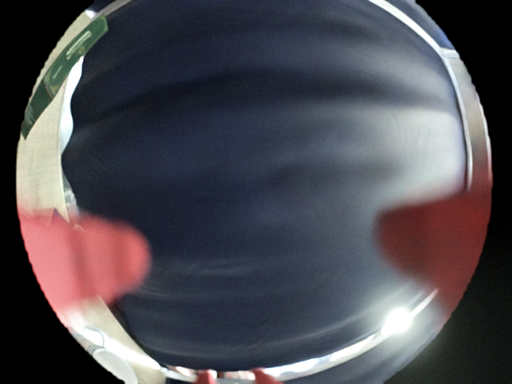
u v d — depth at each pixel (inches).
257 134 7.69
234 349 9.40
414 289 11.18
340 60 8.14
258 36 7.30
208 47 7.22
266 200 8.16
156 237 7.76
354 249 9.54
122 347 5.96
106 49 6.47
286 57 7.94
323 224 8.42
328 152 8.62
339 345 10.20
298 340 9.96
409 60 8.03
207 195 8.12
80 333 2.18
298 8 7.33
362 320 10.68
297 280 9.37
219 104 7.05
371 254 9.77
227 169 8.31
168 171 8.01
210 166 8.20
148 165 7.69
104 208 7.73
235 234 8.05
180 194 8.08
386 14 7.39
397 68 8.39
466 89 9.77
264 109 7.19
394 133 8.56
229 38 7.18
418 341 5.27
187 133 7.12
